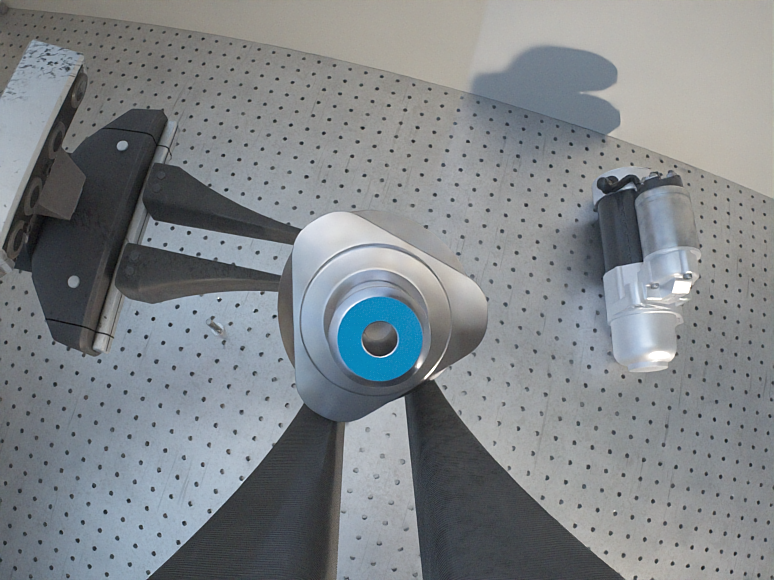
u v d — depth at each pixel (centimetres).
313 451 7.7
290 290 9.0
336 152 73.5
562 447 61.6
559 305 67.2
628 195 63.2
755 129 62.6
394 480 59.8
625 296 58.2
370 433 61.4
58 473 57.8
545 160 73.9
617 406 63.3
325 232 7.8
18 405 60.1
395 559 57.0
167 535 56.5
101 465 59.4
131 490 57.9
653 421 62.8
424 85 77.1
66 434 59.4
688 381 64.6
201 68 76.8
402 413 62.3
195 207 23.7
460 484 6.9
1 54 77.7
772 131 61.5
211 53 77.8
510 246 69.5
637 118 70.0
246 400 62.0
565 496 59.7
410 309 5.9
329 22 70.6
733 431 62.6
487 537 5.8
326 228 7.8
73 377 61.7
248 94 75.5
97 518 56.5
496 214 70.8
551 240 70.0
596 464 61.0
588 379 64.3
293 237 24.8
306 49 77.5
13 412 59.7
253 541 5.8
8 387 60.7
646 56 59.0
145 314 64.7
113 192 22.9
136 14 77.8
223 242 68.8
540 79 69.5
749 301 68.5
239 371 63.0
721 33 51.2
